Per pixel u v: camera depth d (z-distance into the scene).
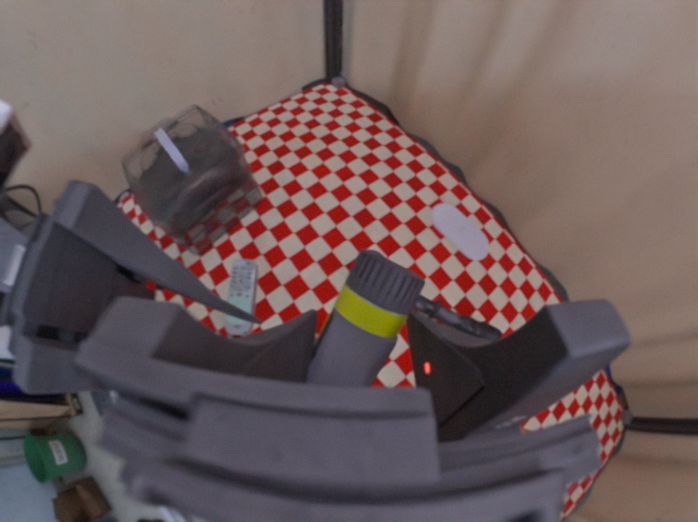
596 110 0.215
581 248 0.358
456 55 0.357
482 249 0.468
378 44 0.481
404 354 0.409
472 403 0.058
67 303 0.071
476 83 0.360
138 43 0.286
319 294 0.445
